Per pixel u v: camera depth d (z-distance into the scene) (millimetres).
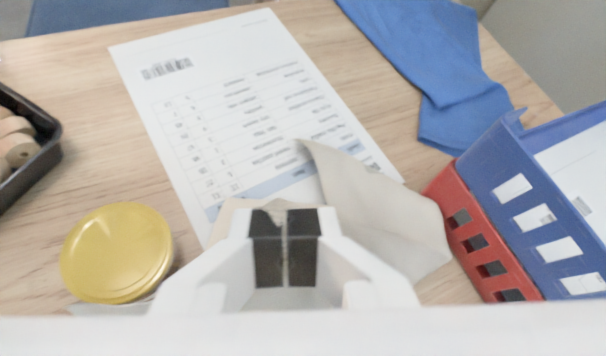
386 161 344
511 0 760
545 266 220
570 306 52
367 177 309
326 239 82
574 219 192
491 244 258
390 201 303
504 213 238
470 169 255
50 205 274
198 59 372
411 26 458
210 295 63
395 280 67
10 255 252
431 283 291
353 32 436
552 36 705
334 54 411
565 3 664
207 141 324
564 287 232
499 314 50
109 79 343
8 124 266
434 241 287
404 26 456
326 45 416
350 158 316
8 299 238
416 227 295
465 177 263
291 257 86
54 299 242
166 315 51
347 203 300
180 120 331
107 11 761
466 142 366
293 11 438
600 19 618
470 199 263
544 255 241
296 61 393
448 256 275
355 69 404
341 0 448
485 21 834
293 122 350
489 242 259
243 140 330
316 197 313
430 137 361
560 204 197
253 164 319
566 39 683
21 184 262
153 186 295
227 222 283
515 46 784
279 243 84
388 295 63
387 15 462
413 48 436
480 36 475
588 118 323
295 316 50
